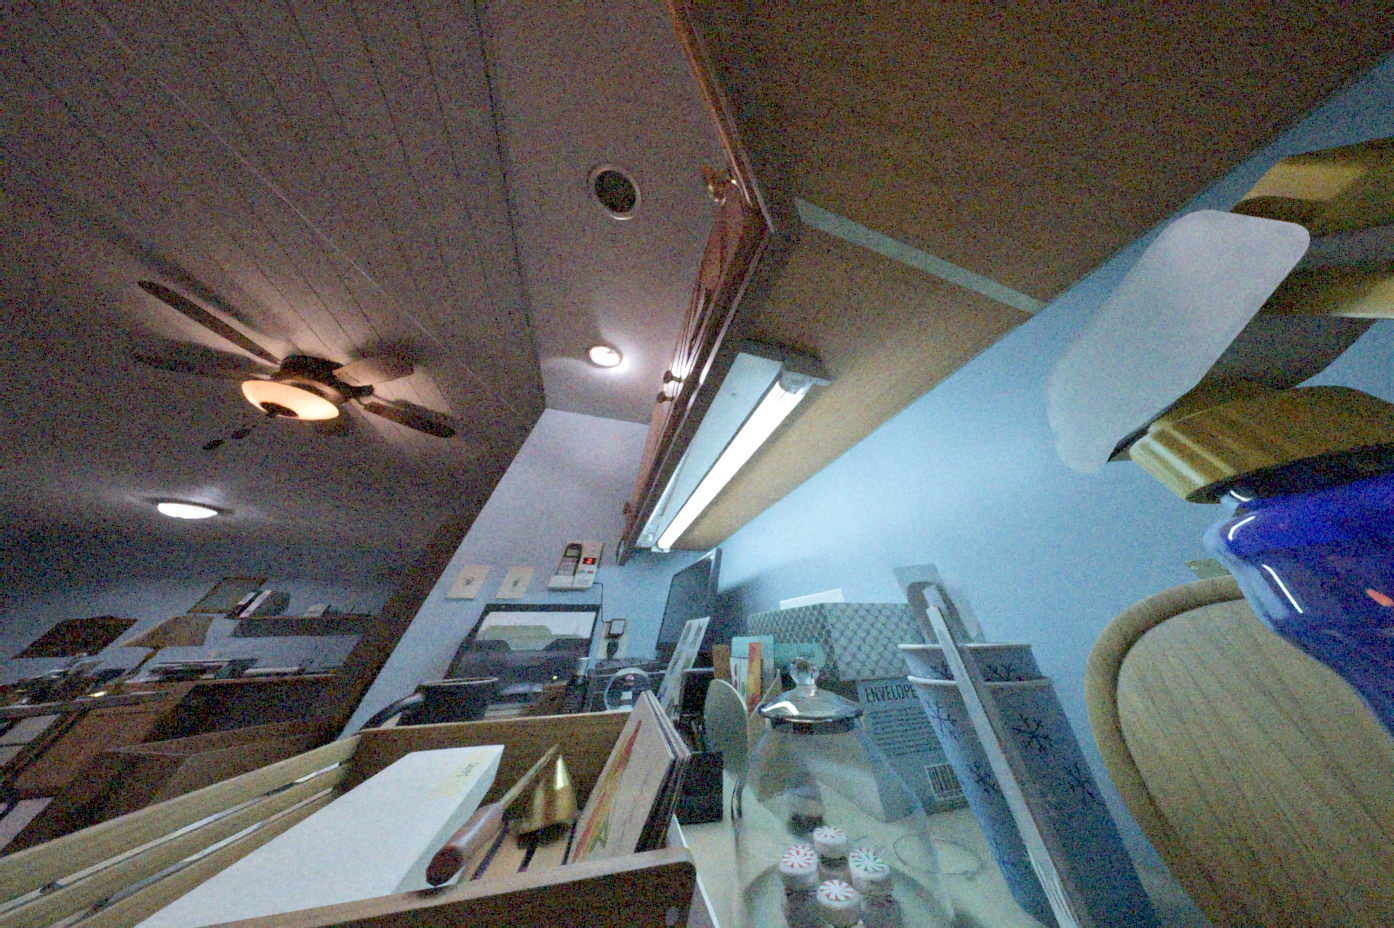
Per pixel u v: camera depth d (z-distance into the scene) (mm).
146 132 786
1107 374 96
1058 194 256
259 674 2833
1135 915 153
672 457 476
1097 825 171
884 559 459
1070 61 196
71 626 2946
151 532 3330
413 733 240
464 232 991
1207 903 116
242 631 3250
